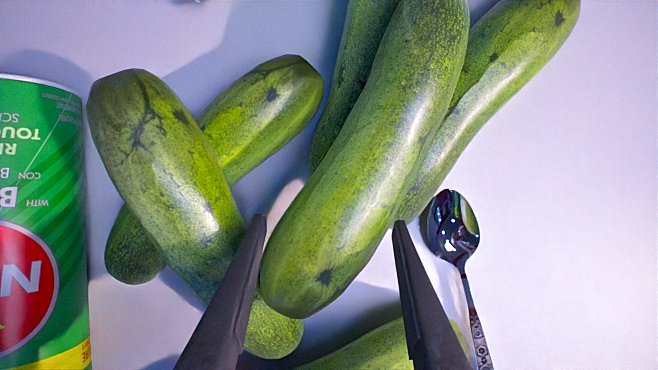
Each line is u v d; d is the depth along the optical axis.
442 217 0.210
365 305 0.218
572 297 0.212
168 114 0.146
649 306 0.209
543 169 0.215
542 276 0.213
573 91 0.216
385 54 0.154
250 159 0.193
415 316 0.122
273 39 0.227
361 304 0.219
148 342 0.225
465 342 0.184
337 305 0.219
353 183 0.146
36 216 0.179
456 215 0.209
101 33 0.234
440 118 0.157
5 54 0.237
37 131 0.182
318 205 0.149
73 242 0.197
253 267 0.137
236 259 0.138
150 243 0.190
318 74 0.195
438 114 0.153
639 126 0.213
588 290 0.212
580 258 0.213
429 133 0.153
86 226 0.230
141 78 0.144
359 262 0.153
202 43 0.230
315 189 0.153
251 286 0.135
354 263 0.151
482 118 0.183
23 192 0.176
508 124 0.218
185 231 0.149
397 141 0.147
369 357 0.181
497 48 0.175
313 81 0.190
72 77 0.234
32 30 0.237
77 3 0.236
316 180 0.156
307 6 0.227
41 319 0.178
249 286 0.131
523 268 0.214
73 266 0.196
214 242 0.155
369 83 0.160
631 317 0.210
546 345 0.212
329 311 0.220
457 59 0.151
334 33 0.225
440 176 0.184
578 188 0.214
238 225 0.166
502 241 0.215
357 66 0.182
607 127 0.214
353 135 0.154
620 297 0.210
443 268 0.217
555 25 0.176
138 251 0.189
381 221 0.151
